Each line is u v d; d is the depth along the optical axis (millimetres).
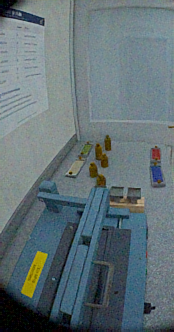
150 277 387
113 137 1298
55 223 455
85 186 780
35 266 309
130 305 242
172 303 295
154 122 1206
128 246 371
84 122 1264
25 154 633
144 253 375
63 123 1018
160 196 713
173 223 575
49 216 478
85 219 361
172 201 681
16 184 564
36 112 695
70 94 1084
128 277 311
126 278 291
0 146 469
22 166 611
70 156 1035
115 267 316
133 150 1096
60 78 900
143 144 1173
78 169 890
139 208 598
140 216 492
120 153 1063
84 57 1019
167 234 532
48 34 650
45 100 764
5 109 476
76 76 1093
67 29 842
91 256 273
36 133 716
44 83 728
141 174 864
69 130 1124
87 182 807
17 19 382
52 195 430
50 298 221
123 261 331
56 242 393
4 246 407
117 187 622
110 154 1053
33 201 656
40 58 641
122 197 579
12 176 541
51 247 375
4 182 489
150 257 453
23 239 476
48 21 606
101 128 1273
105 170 899
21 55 496
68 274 232
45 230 425
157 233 540
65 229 411
